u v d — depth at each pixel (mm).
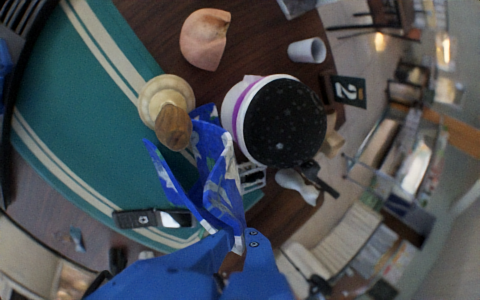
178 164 245
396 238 2498
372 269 2410
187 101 192
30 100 81
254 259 63
